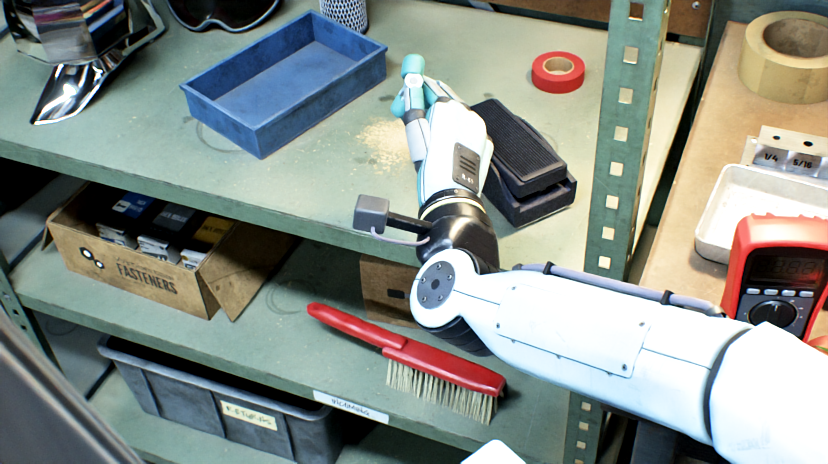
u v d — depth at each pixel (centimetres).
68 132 115.9
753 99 105.9
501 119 102.4
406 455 159.6
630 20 70.8
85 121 117.3
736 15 117.5
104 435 28.2
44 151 113.7
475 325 72.1
